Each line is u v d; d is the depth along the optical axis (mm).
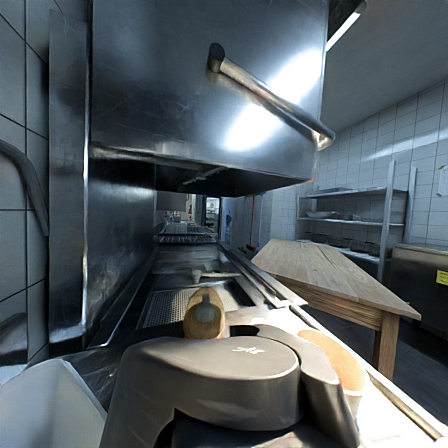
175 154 298
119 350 254
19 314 214
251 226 2842
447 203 1268
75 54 236
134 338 298
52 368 150
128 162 439
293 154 401
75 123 241
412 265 1117
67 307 252
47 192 267
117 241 385
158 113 283
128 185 447
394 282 1207
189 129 305
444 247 1155
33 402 143
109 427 61
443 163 1295
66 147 239
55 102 232
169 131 292
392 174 1294
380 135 1718
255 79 321
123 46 258
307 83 403
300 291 806
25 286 235
